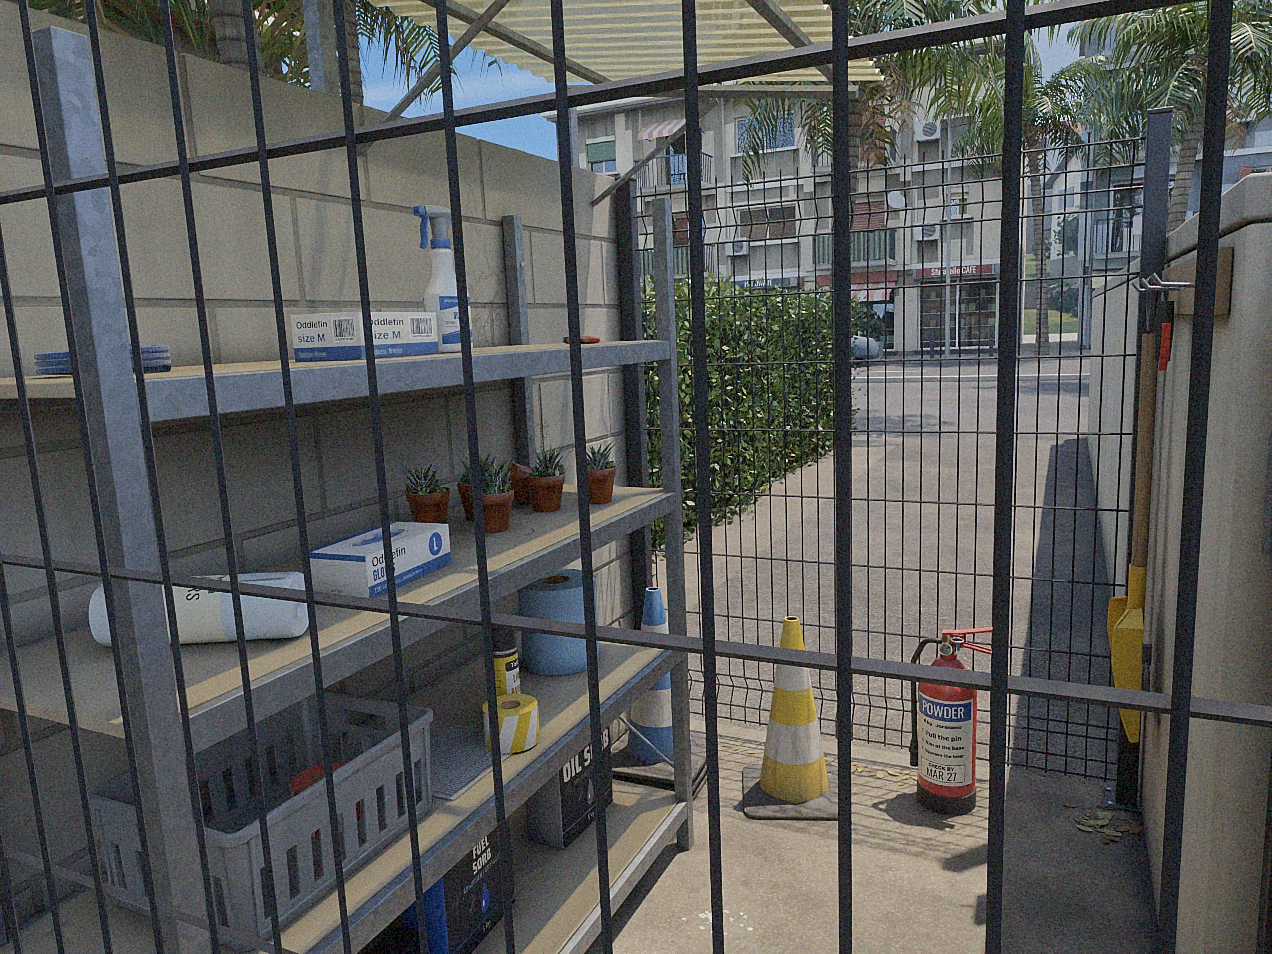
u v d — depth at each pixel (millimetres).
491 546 1644
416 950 1645
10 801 1208
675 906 2049
